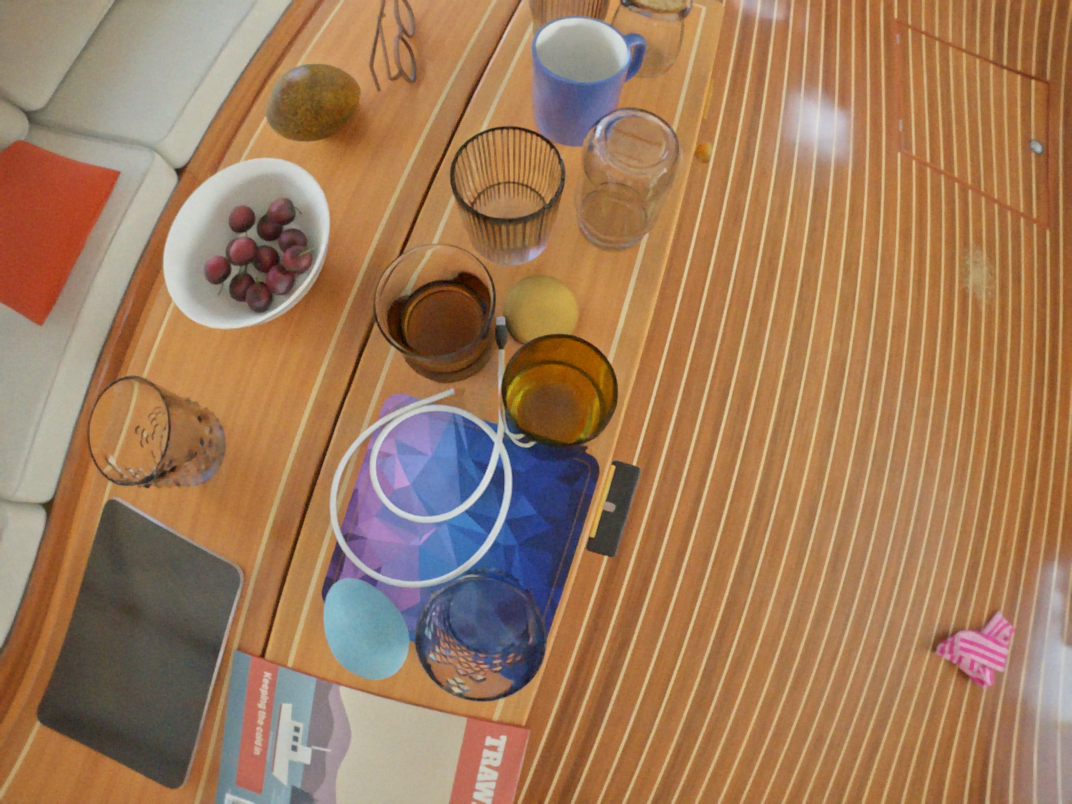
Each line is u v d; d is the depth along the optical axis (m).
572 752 1.071
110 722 0.391
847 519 1.179
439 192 0.502
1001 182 1.385
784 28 1.460
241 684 0.408
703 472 1.195
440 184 0.504
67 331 0.809
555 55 0.478
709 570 1.154
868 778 1.051
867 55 1.458
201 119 0.957
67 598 0.419
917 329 1.274
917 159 1.381
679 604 1.139
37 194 0.743
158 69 0.907
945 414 1.232
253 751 0.396
